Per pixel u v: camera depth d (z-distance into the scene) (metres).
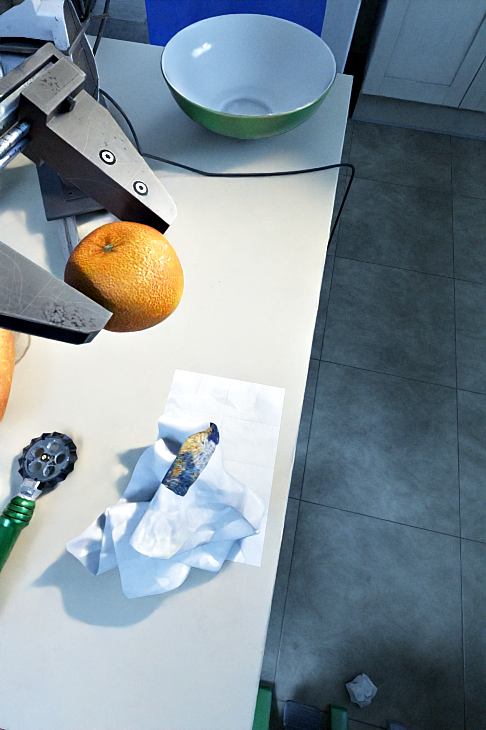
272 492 0.362
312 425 1.147
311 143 0.572
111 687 0.298
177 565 0.303
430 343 1.274
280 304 0.451
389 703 0.876
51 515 0.349
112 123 0.193
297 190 0.530
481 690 0.889
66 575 0.329
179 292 0.199
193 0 0.891
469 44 1.379
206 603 0.323
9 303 0.150
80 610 0.319
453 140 1.712
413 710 0.872
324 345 1.262
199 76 0.572
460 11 1.304
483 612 0.955
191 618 0.318
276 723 0.857
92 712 0.292
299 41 0.559
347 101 0.617
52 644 0.309
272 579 0.331
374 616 0.946
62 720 0.289
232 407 0.396
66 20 0.337
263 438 0.383
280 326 0.438
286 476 0.368
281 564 0.989
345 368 1.228
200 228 0.497
